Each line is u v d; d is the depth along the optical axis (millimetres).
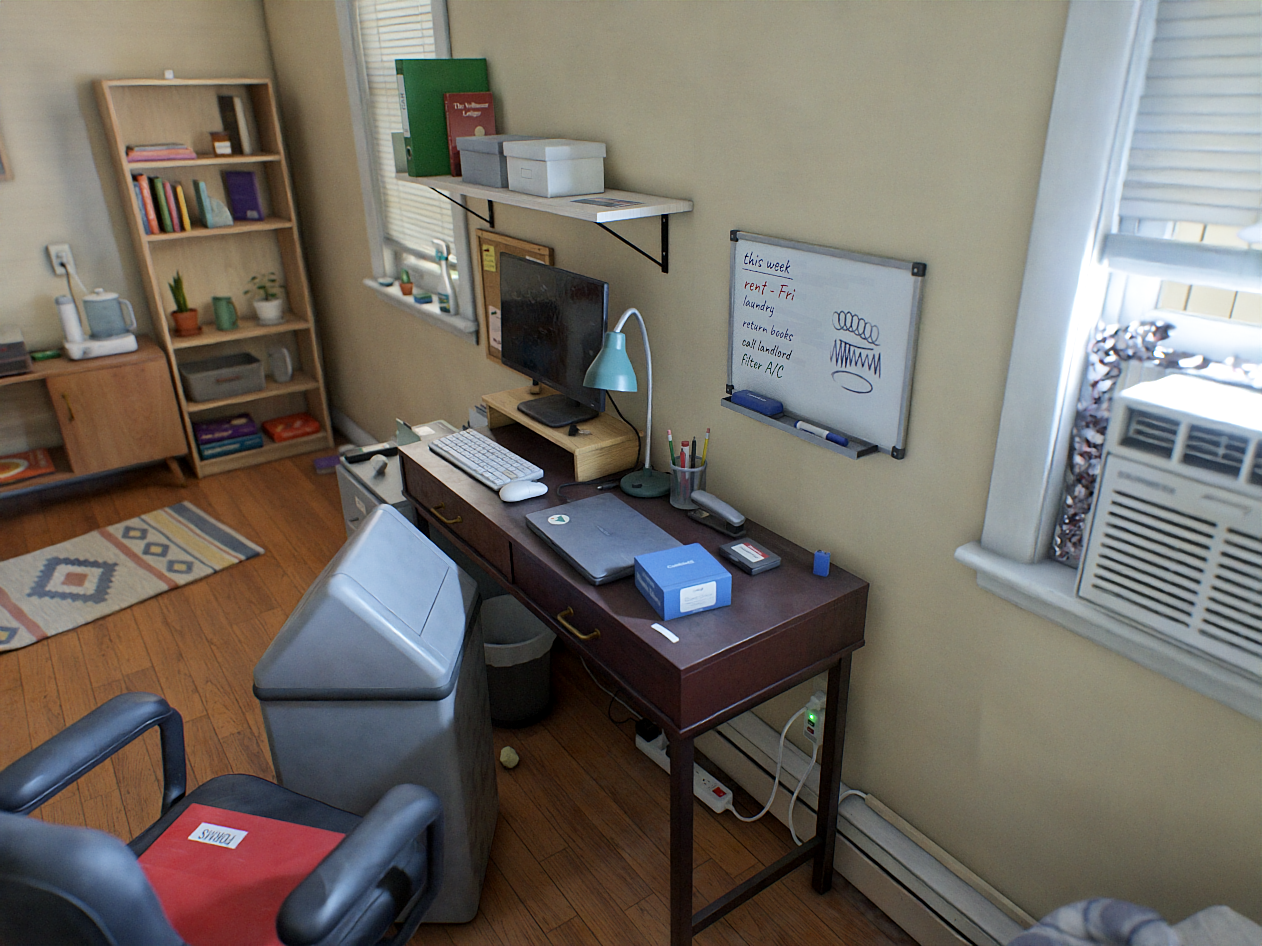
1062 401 1381
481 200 2780
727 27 1758
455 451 2282
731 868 2083
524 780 2351
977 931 1745
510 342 2387
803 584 1699
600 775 2362
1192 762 1362
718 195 1896
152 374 3819
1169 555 1184
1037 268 1342
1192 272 1207
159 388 3851
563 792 2310
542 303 2212
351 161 3607
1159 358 1286
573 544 1810
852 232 1630
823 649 1682
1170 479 1159
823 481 1851
